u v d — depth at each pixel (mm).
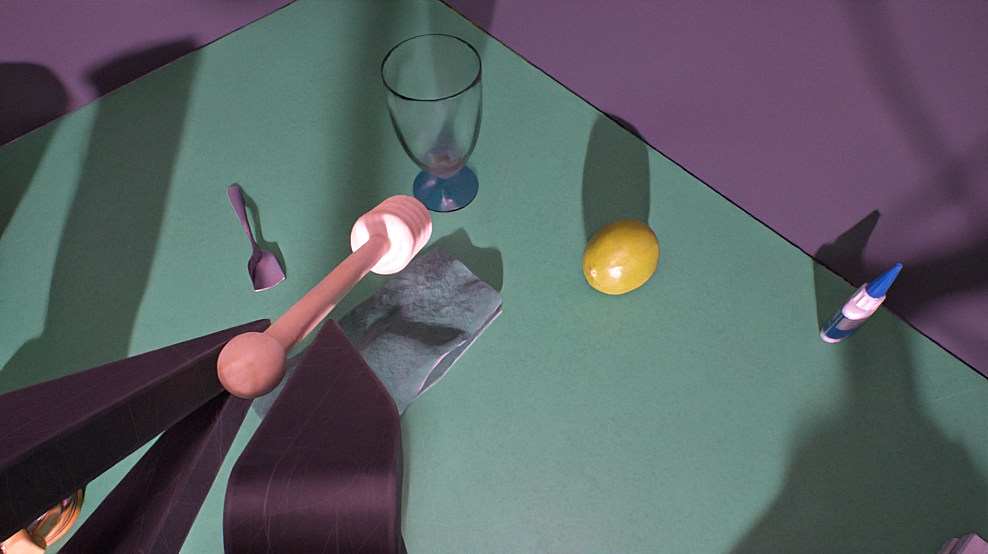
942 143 410
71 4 631
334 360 111
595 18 590
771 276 544
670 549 429
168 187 631
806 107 472
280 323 127
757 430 471
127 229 603
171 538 109
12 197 632
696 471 457
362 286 556
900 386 485
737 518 438
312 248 581
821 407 479
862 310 468
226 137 666
